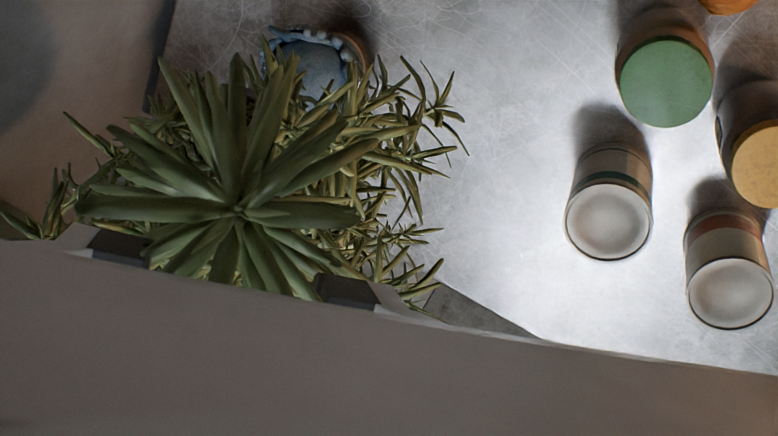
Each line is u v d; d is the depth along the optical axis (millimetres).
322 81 649
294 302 74
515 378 67
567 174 712
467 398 60
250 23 760
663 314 745
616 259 624
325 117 157
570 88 669
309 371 57
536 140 707
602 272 749
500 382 65
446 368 66
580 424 60
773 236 661
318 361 60
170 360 52
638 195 588
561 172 713
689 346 752
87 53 706
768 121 520
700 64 507
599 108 668
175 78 171
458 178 759
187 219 90
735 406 74
